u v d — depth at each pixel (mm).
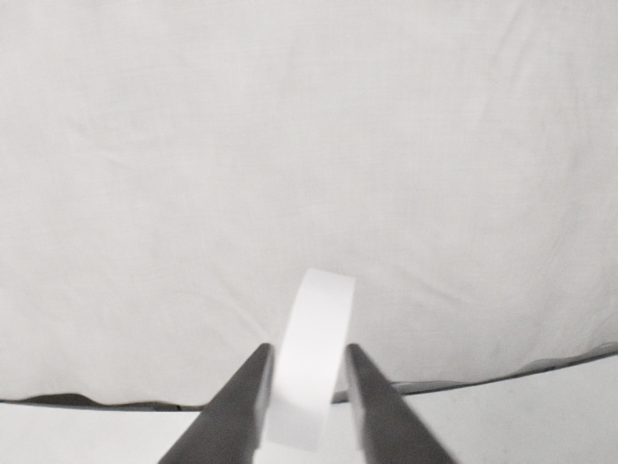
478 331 482
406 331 495
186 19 300
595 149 383
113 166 353
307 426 123
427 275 444
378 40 321
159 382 510
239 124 339
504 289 449
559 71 329
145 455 458
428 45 320
